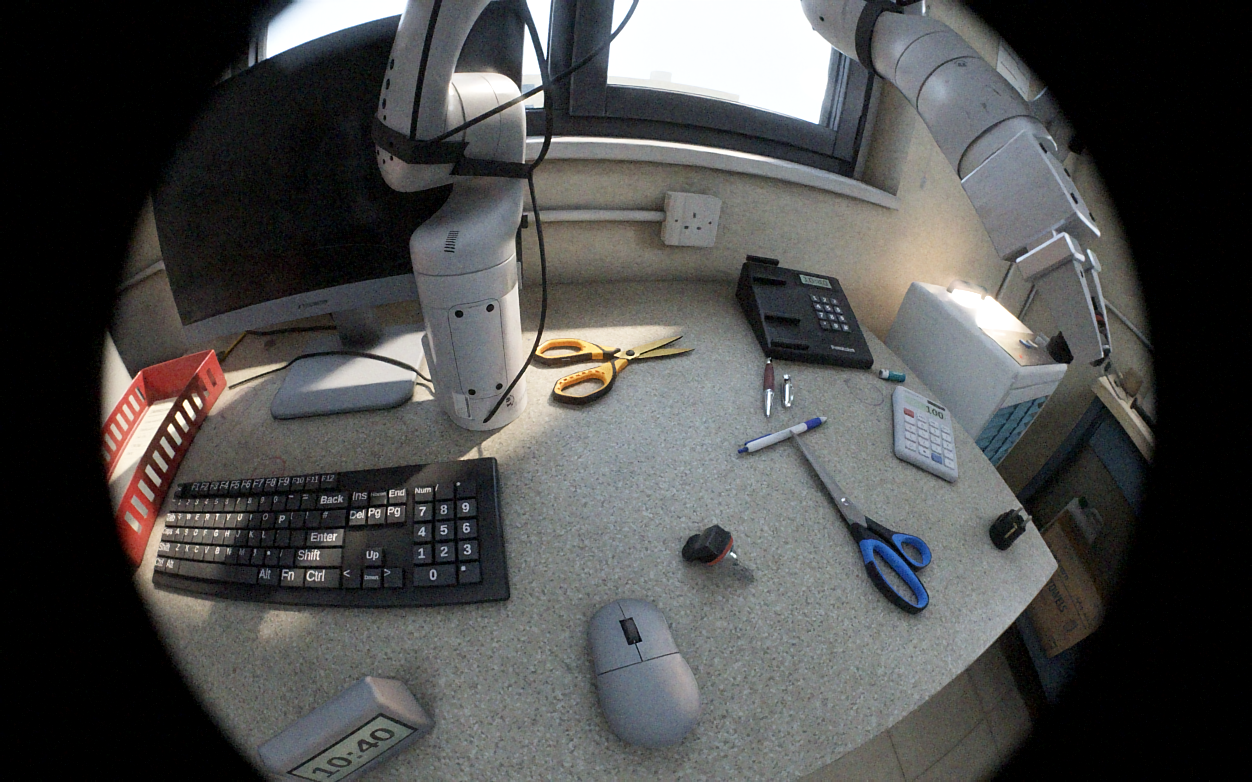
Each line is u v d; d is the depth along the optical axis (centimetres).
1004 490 36.7
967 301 60.5
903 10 11.4
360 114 23.8
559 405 42.6
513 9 21.5
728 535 28.5
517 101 18.8
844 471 38.4
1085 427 50.7
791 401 45.3
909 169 60.0
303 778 9.4
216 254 25.1
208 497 24.3
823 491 36.2
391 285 35.4
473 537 28.0
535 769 16.9
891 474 38.4
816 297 58.6
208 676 13.1
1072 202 7.4
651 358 50.6
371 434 36.6
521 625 24.9
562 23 43.0
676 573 29.2
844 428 43.6
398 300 36.6
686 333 56.1
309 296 32.8
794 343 51.4
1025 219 10.4
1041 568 26.9
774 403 46.0
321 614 21.8
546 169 52.1
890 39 12.7
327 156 25.0
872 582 28.4
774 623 26.1
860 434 43.0
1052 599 58.0
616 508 33.5
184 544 19.5
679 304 62.9
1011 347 46.5
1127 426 36.3
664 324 57.5
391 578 24.3
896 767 54.9
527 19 11.2
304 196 26.5
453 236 25.9
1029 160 8.8
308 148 23.7
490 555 27.7
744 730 19.7
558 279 65.6
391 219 31.4
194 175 18.3
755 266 61.6
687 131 61.5
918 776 50.5
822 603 27.2
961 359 53.1
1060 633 50.9
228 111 16.4
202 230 22.6
